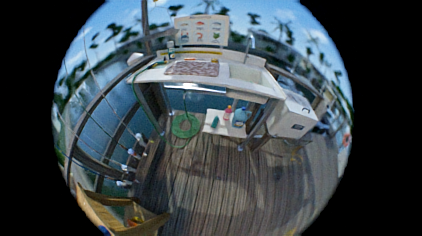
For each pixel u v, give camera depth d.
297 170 0.825
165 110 1.511
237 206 0.704
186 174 0.975
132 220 0.355
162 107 1.447
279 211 0.501
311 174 0.659
